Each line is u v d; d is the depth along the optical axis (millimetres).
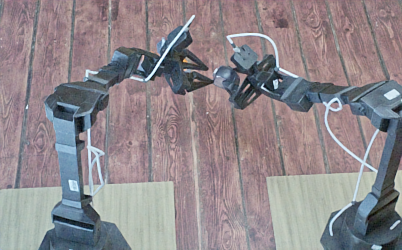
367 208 1749
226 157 2079
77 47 2359
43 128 2146
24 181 2026
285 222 1932
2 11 2467
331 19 2444
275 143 2111
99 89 1641
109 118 2170
